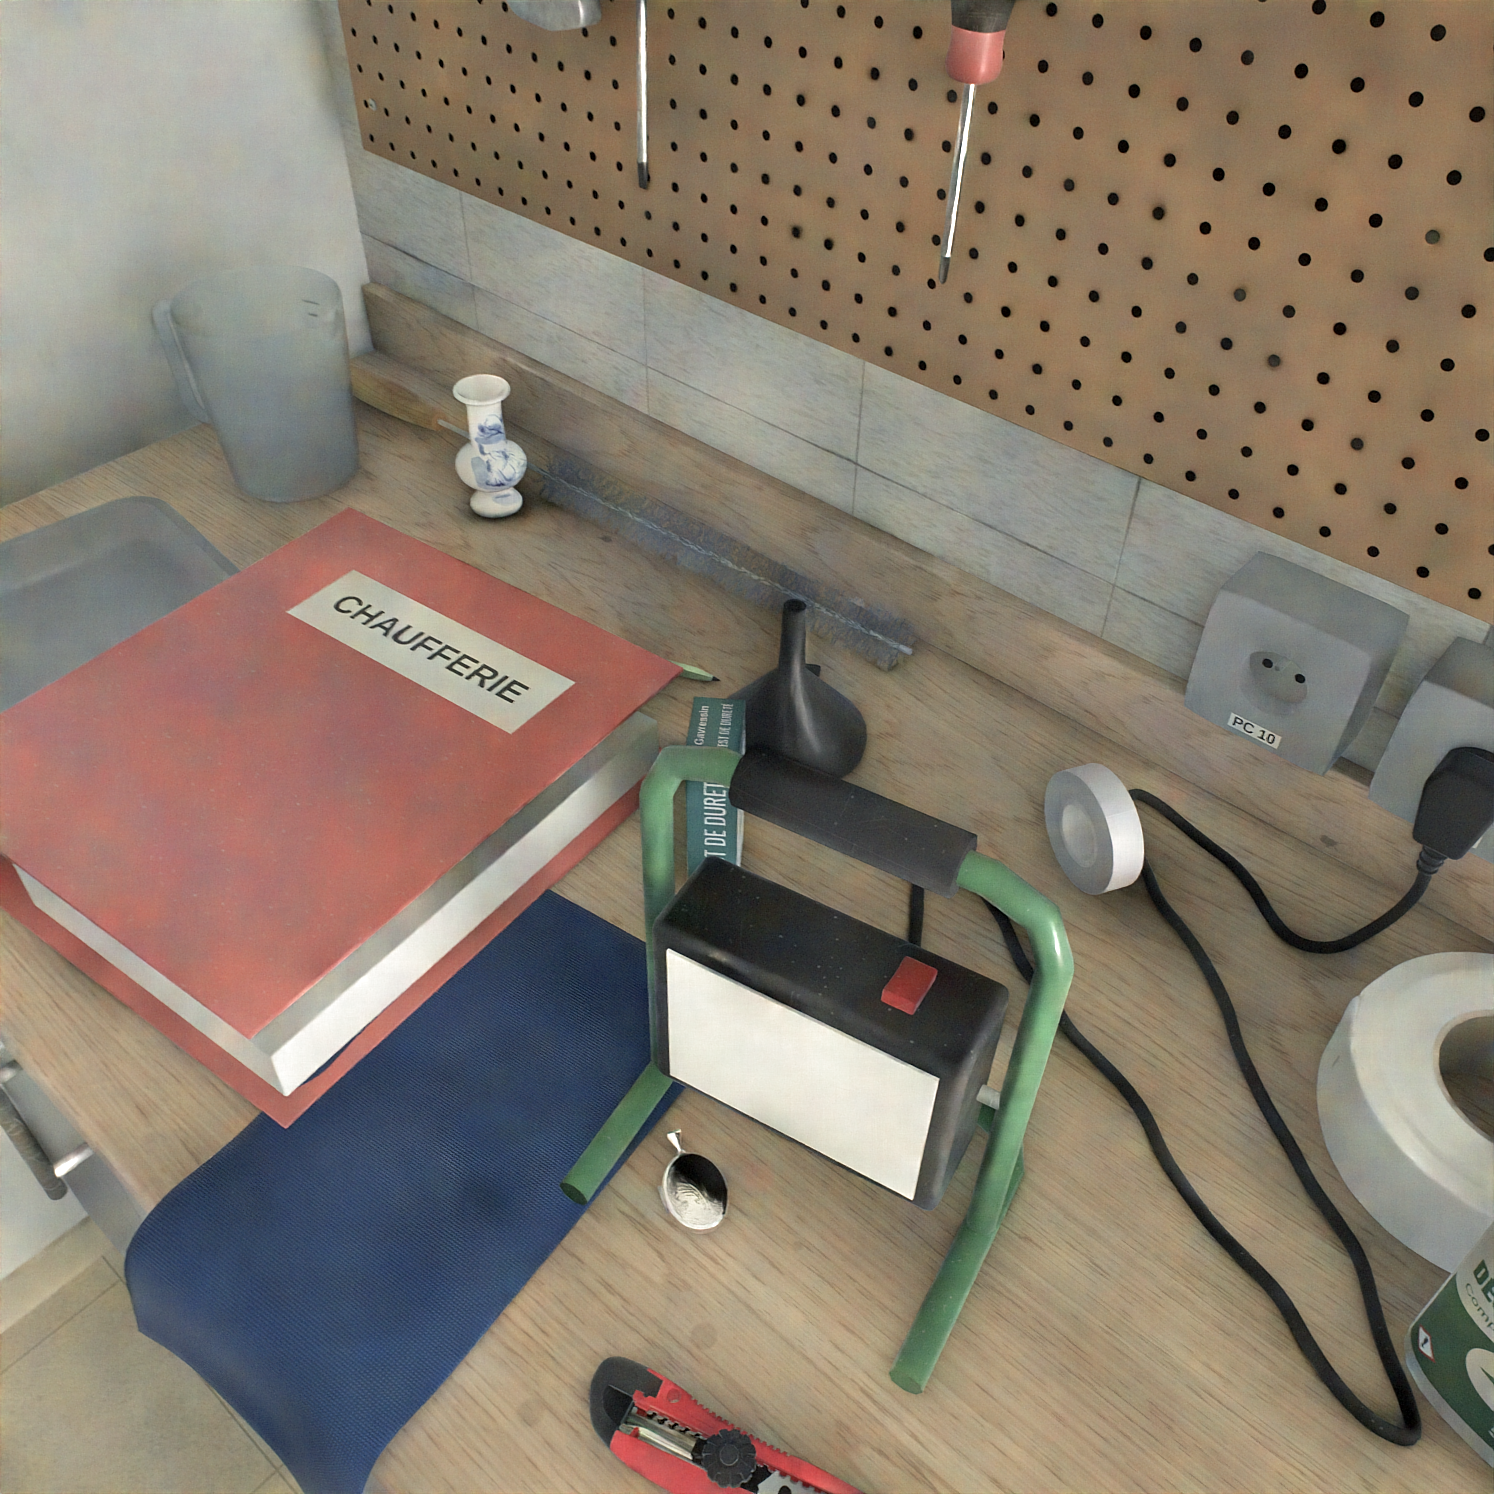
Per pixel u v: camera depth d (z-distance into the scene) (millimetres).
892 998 523
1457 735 680
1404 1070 641
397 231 1152
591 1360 592
